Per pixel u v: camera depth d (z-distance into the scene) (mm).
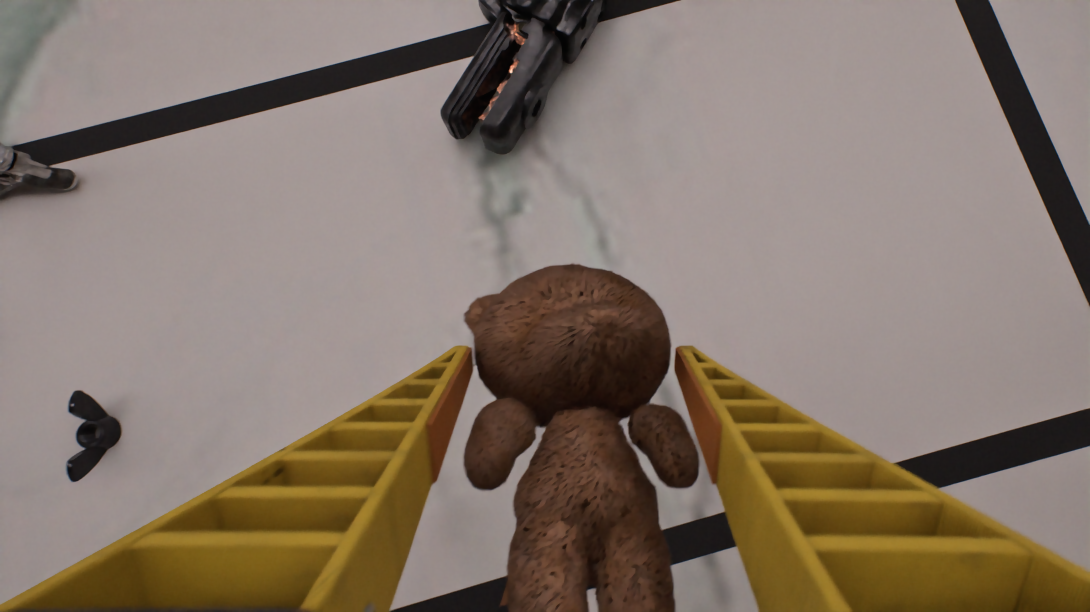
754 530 97
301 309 374
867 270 366
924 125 379
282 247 381
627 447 149
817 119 382
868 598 82
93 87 401
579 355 135
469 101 355
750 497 99
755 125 383
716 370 148
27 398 371
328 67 398
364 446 117
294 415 364
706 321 365
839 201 374
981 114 379
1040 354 356
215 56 402
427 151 387
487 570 347
